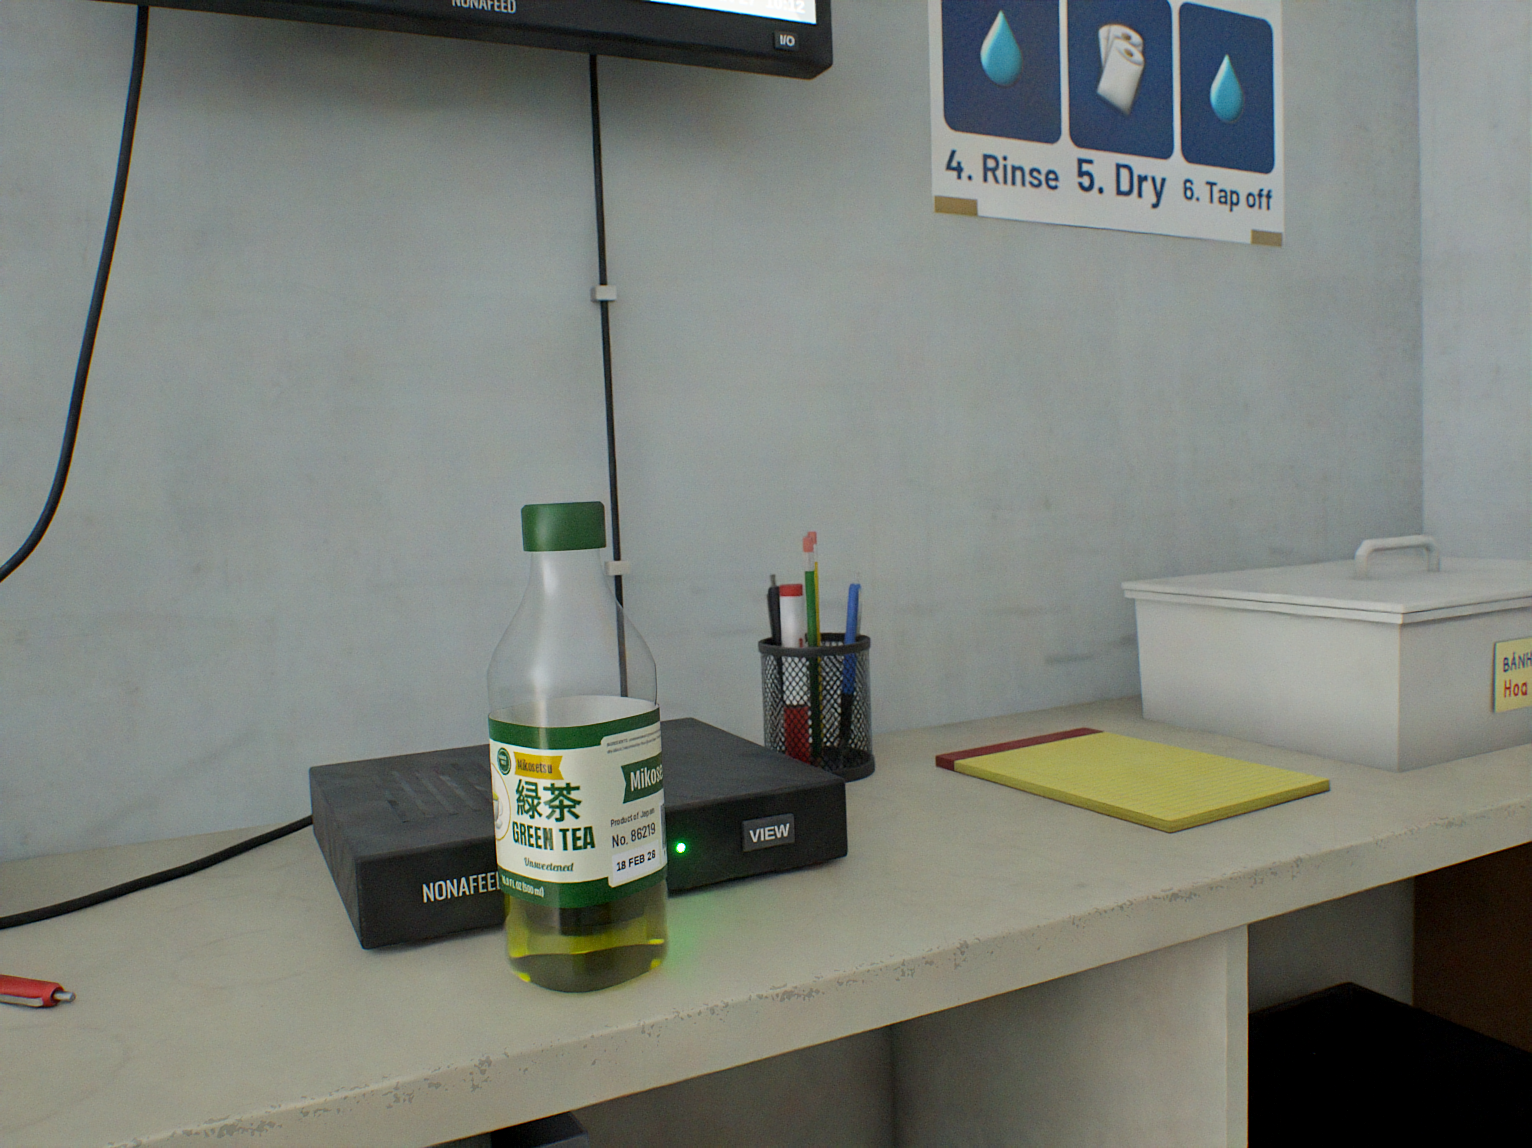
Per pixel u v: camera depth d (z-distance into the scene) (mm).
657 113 901
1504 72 1191
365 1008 505
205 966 557
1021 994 851
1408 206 1276
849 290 981
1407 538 978
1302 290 1211
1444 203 1261
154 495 766
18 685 737
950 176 1017
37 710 742
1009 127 1041
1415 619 794
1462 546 1272
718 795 639
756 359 947
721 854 634
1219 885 622
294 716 810
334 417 812
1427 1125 1127
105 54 740
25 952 581
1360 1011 1196
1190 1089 708
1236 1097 687
